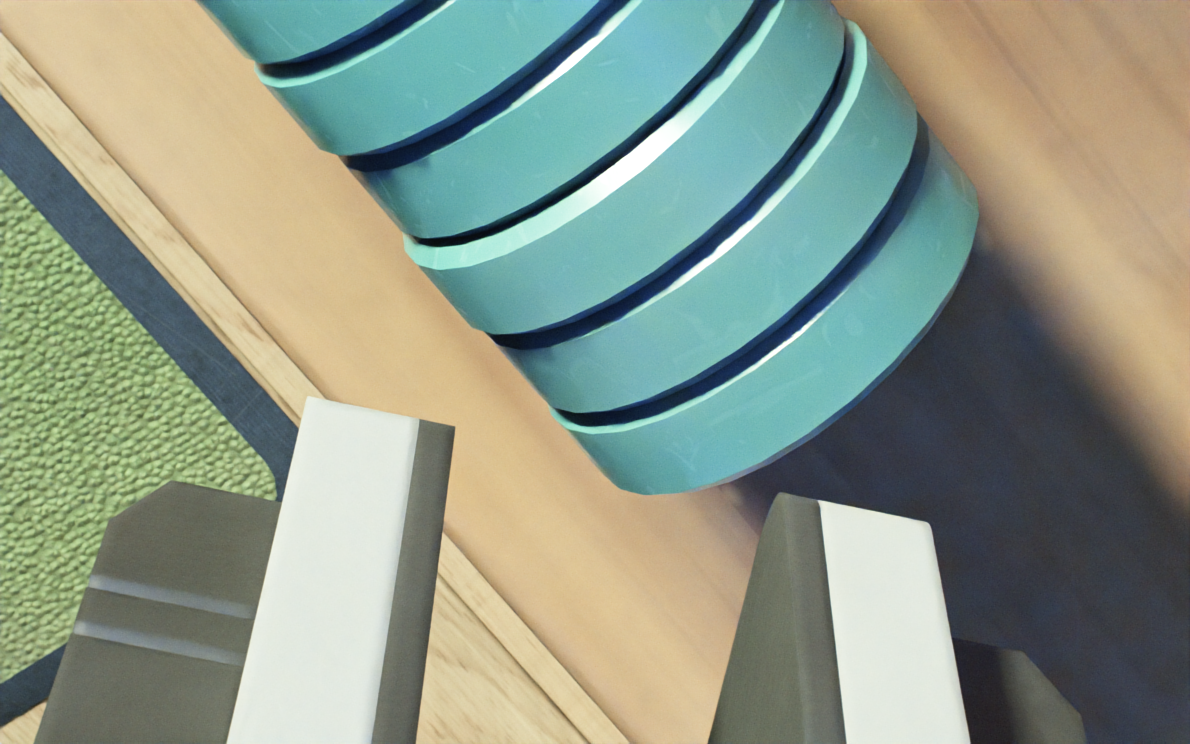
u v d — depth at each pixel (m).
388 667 0.129
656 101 0.218
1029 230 0.256
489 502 0.271
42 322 1.163
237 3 0.217
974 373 0.263
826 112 0.225
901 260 0.227
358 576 0.135
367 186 0.228
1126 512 0.268
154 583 0.139
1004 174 0.254
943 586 0.273
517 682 1.234
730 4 0.220
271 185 0.258
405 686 0.127
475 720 1.244
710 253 0.222
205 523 0.145
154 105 0.255
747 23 0.222
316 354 0.265
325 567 0.135
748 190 0.220
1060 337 0.261
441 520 0.141
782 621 0.143
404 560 0.137
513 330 0.228
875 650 0.139
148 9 0.251
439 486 0.144
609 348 0.225
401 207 0.226
